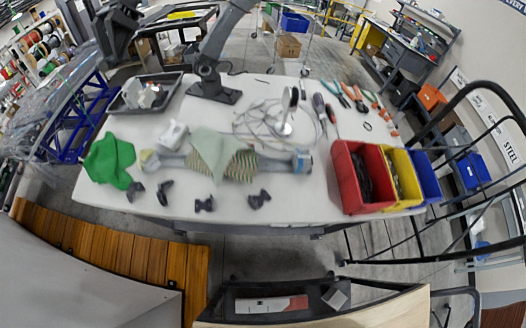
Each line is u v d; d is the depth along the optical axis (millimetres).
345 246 1117
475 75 845
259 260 1059
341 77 2246
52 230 823
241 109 492
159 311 491
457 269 880
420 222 1205
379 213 358
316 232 978
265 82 566
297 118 488
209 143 421
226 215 343
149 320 406
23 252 311
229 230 961
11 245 270
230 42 2613
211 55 382
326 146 445
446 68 1271
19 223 717
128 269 835
